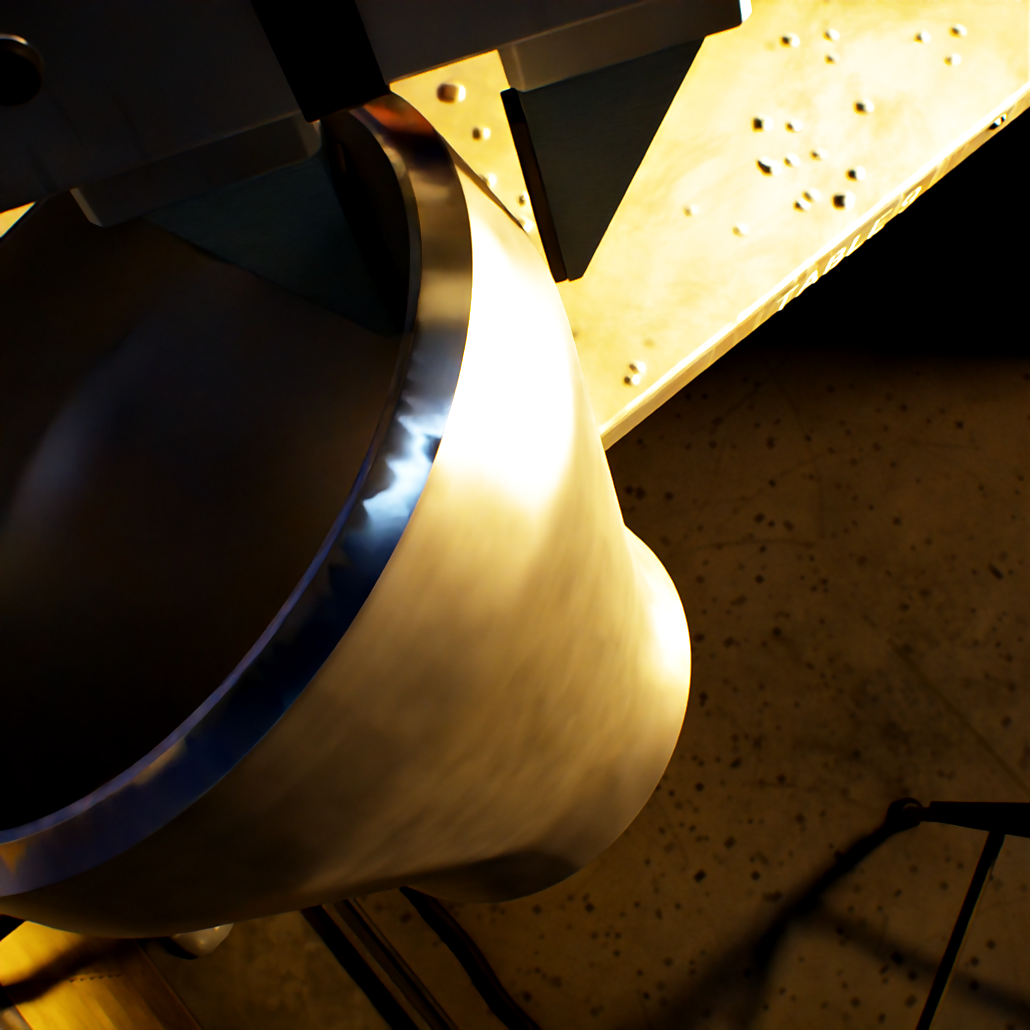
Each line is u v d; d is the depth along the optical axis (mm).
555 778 185
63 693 208
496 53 326
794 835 1163
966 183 1359
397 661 134
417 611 134
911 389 1293
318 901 166
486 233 148
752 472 1263
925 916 1145
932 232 1346
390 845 155
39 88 116
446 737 144
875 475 1265
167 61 118
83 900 140
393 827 150
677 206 314
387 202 192
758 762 1181
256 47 119
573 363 159
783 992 1122
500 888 212
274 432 230
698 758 1181
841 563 1238
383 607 130
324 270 166
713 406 1282
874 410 1285
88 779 198
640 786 209
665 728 211
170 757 129
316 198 155
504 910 1138
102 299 212
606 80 150
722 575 1232
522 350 146
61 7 112
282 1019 786
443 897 221
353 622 128
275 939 800
